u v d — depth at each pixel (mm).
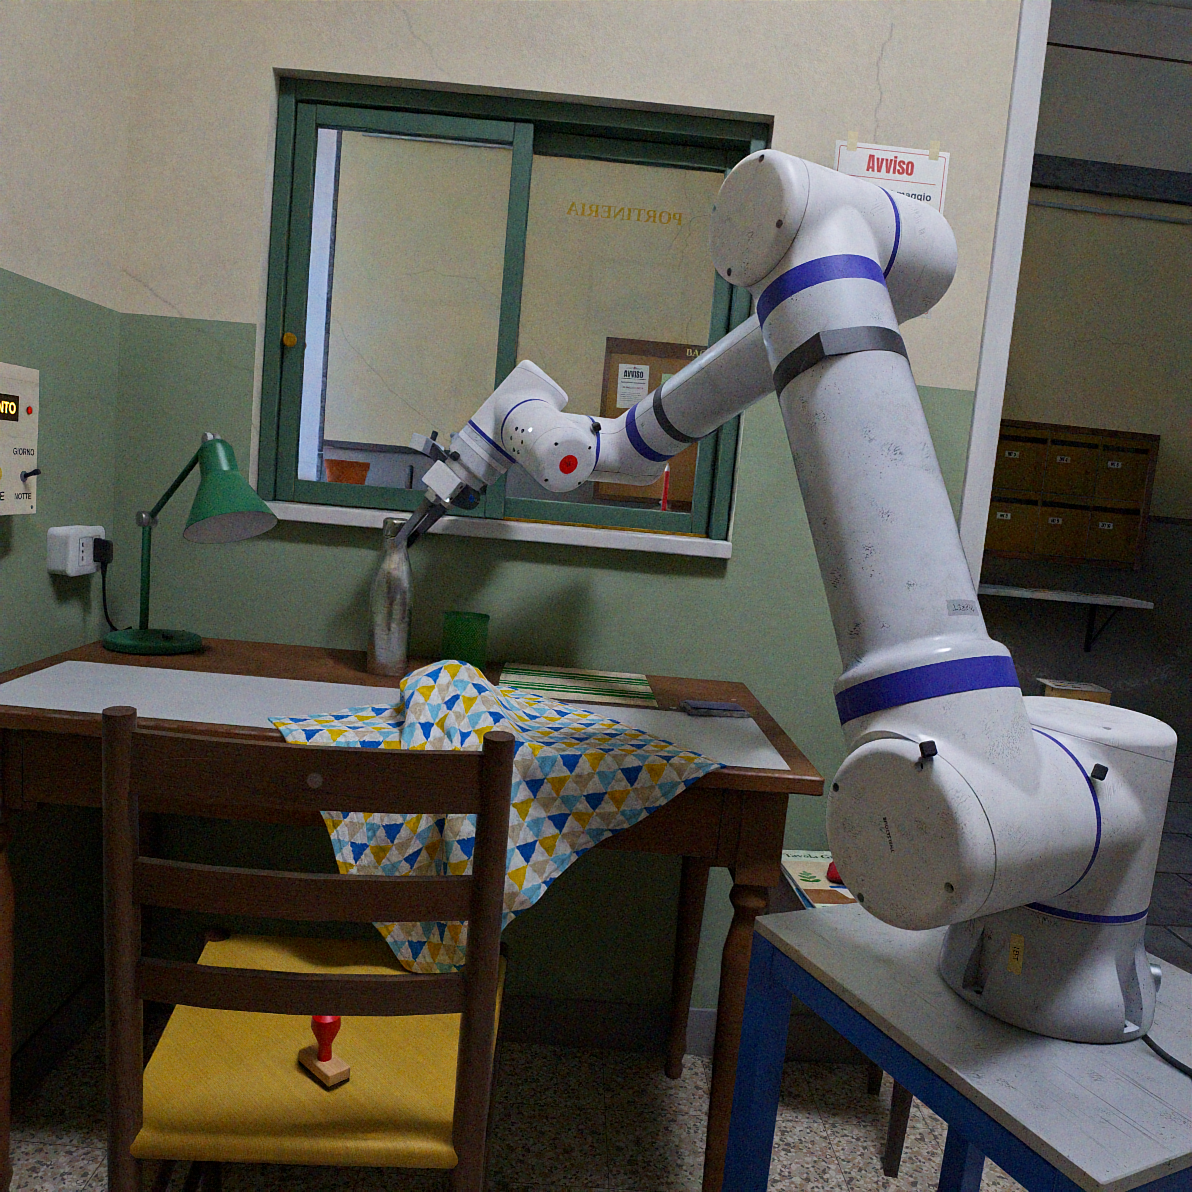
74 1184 1412
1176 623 4902
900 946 1015
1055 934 863
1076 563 4703
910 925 764
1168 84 4465
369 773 844
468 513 1827
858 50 1689
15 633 1474
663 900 1879
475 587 1795
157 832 1841
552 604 1802
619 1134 1652
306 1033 1092
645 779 1199
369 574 1788
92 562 1617
